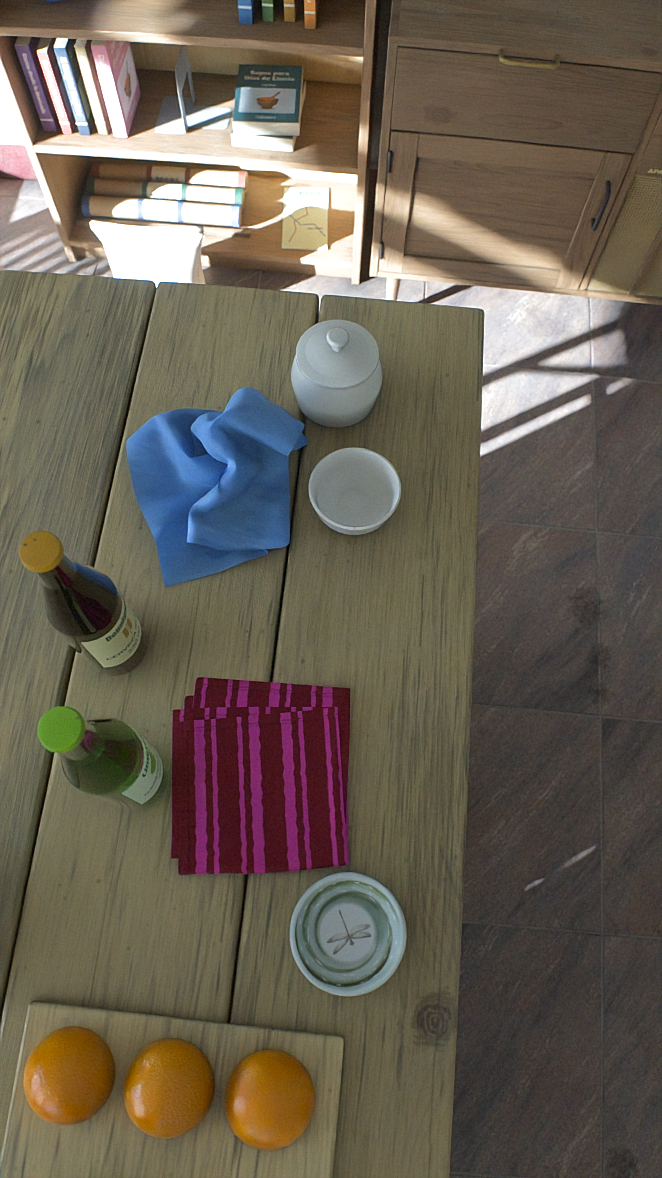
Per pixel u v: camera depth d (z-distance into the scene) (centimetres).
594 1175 145.3
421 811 71.5
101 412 85.4
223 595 78.3
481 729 175.1
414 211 174.2
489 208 171.3
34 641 76.3
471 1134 147.6
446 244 182.2
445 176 164.7
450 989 66.3
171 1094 59.1
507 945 159.6
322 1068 63.0
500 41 137.2
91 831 70.3
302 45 155.1
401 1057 64.5
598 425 202.9
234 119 177.3
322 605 78.2
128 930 67.5
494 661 180.5
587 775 171.9
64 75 169.8
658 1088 150.7
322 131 185.8
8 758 72.4
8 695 74.4
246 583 78.8
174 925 67.7
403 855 70.1
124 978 66.2
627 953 159.3
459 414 86.1
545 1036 153.8
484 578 187.6
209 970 66.5
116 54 169.7
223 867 68.6
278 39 155.1
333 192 218.5
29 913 67.8
